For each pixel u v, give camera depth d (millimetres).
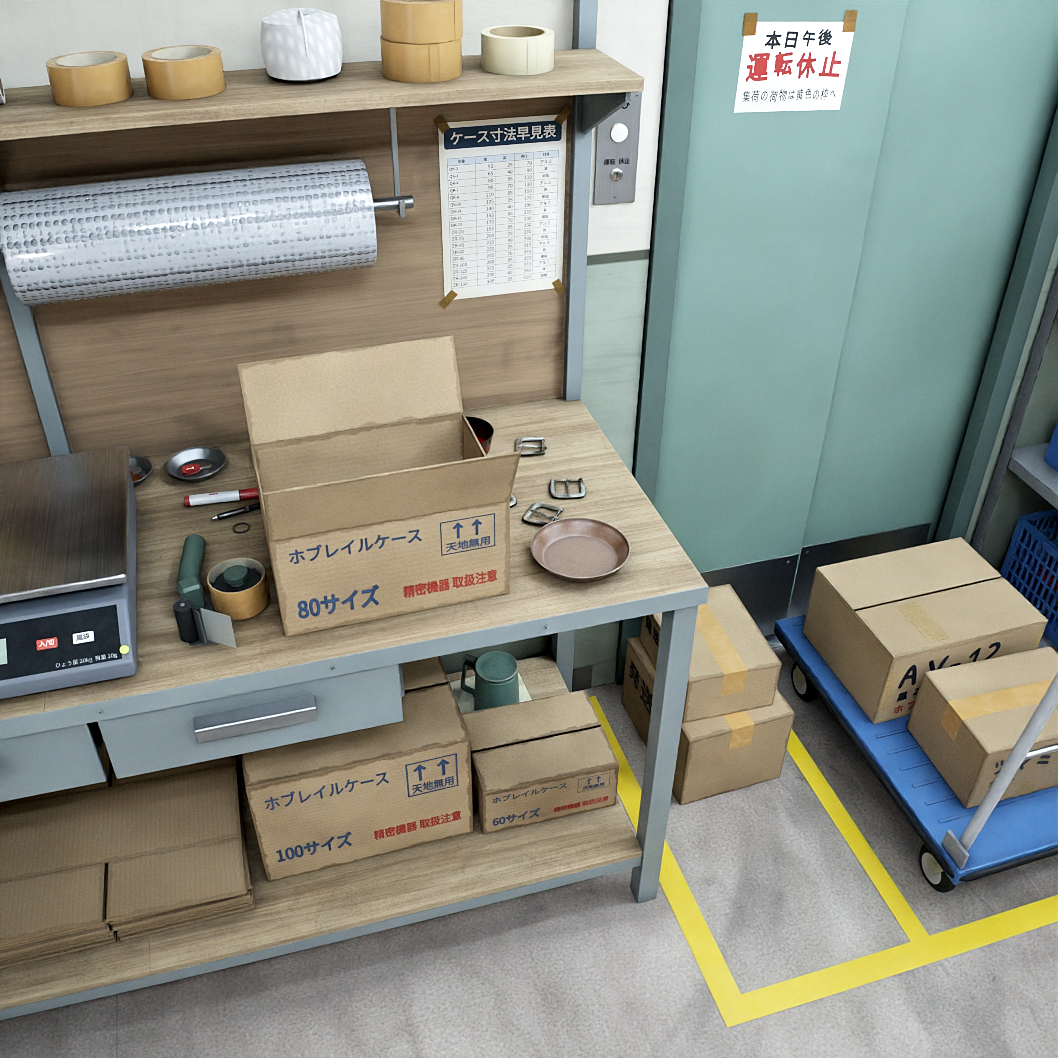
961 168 2019
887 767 2068
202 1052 1758
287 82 1409
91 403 1708
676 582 1534
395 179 1554
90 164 1499
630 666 2334
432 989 1861
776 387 2172
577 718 2021
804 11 1727
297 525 1312
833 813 2184
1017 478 2501
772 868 2075
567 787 1929
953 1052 1768
